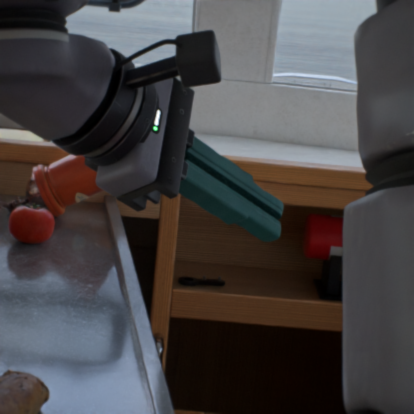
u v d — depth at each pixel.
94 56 0.704
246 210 0.809
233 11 2.413
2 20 0.657
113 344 1.360
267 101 2.449
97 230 1.863
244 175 0.819
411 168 0.338
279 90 2.441
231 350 3.081
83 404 1.182
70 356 1.310
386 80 0.344
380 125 0.344
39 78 0.676
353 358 0.350
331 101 2.428
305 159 2.282
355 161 2.312
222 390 3.104
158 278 2.103
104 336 1.384
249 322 2.130
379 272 0.332
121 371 1.280
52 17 0.680
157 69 0.710
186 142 0.768
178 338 3.090
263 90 2.446
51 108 0.697
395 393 0.321
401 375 0.320
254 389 3.105
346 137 2.438
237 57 2.433
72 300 1.505
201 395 3.106
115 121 0.716
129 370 1.285
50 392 1.204
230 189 0.804
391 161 0.341
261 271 2.397
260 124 2.461
